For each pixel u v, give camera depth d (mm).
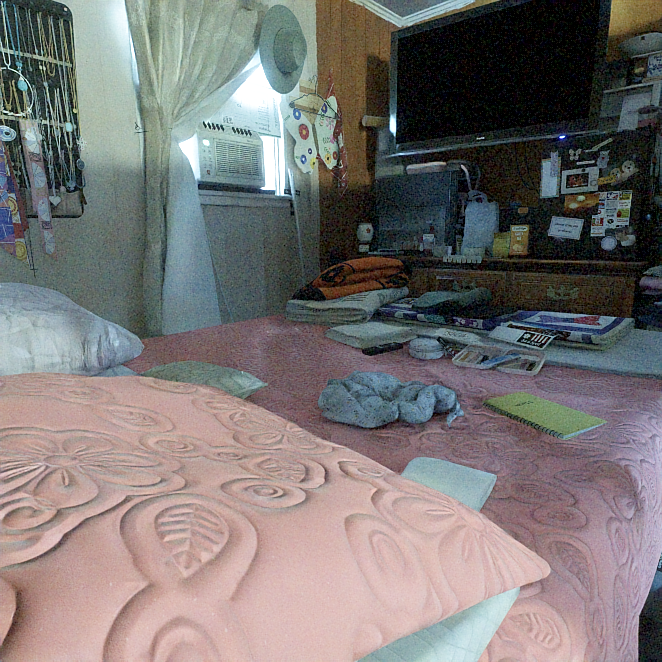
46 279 1783
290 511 299
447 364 1330
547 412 939
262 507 299
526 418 911
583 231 2211
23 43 1611
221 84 2162
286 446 465
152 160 1958
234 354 1476
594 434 849
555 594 475
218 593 217
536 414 930
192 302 2037
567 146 2197
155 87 1888
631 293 2095
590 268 2176
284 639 221
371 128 3104
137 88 1934
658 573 1064
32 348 770
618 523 606
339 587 258
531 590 477
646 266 2227
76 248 1847
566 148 2201
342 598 254
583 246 2221
